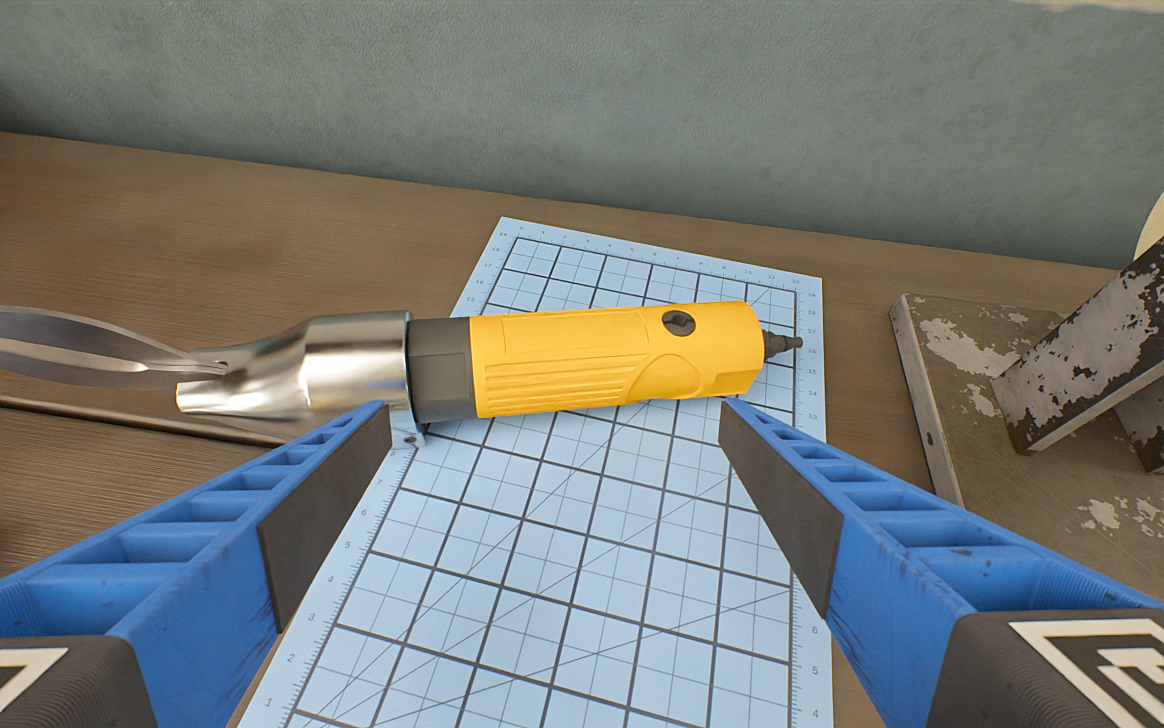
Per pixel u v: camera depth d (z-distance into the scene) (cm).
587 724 16.8
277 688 17.0
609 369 20.1
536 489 21.2
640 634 18.3
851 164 29.6
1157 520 20.0
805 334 26.4
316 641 17.8
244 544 8.4
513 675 17.5
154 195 30.9
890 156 28.9
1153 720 5.2
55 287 26.6
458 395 19.4
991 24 23.5
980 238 32.2
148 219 29.7
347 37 27.9
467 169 33.4
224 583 7.9
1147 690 5.5
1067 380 19.5
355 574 19.1
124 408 22.8
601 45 26.5
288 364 18.0
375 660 17.6
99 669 5.8
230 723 16.6
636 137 30.1
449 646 17.9
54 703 5.3
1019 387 21.7
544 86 28.5
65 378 17.5
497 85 28.8
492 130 31.0
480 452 22.0
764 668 17.9
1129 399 22.2
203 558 7.6
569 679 17.5
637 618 18.6
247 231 29.5
